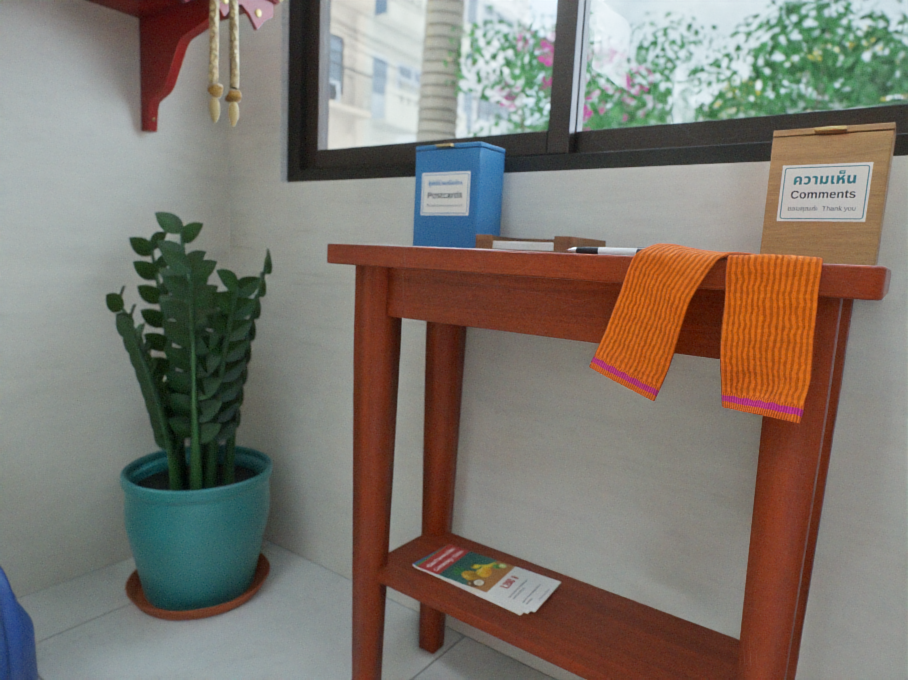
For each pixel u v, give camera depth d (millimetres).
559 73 1052
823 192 713
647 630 869
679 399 944
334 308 1373
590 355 1023
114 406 1396
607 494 1026
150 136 1388
